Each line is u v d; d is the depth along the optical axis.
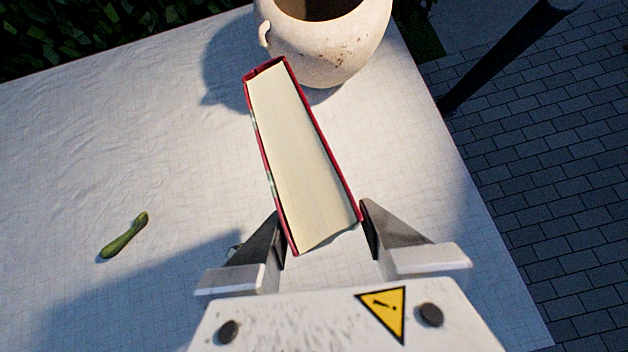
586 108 1.306
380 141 0.593
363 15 0.399
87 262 0.596
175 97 0.694
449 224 0.528
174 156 0.646
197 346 0.056
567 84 1.350
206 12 0.949
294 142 0.128
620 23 1.408
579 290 1.102
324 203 0.112
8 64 0.926
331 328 0.055
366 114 0.616
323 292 0.064
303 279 0.531
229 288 0.077
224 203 0.596
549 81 1.366
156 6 0.876
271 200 0.585
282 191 0.118
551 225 1.180
